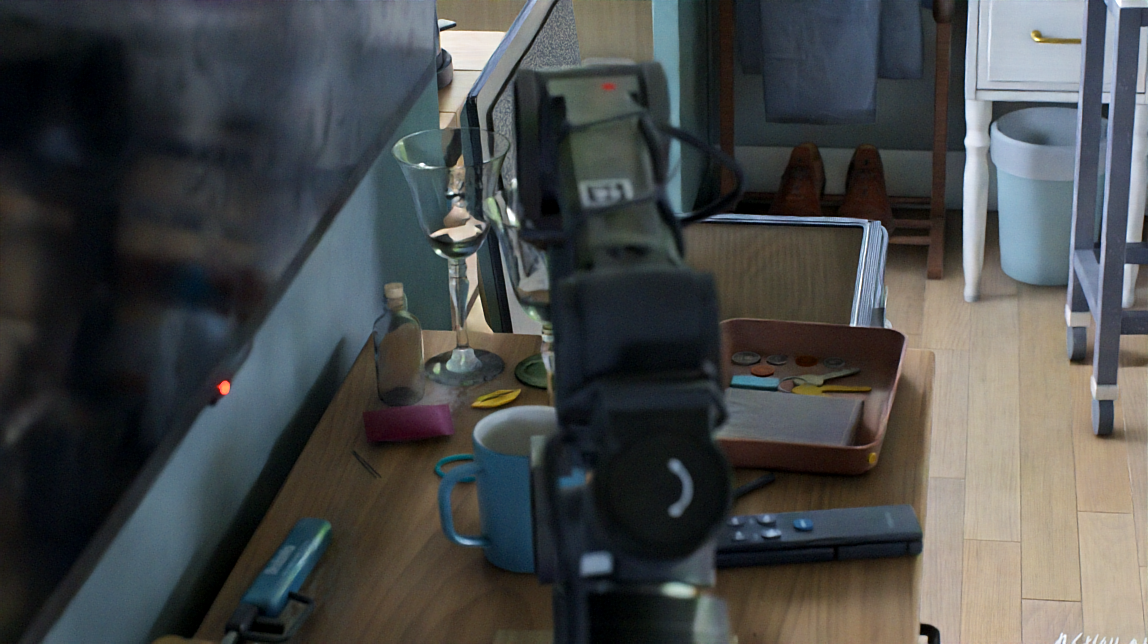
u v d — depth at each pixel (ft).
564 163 3.922
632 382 3.346
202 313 3.830
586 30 14.943
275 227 4.221
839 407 6.089
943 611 10.625
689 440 3.184
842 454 5.834
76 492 3.312
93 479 3.379
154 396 3.622
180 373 3.744
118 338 3.426
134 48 3.365
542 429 5.610
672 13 13.182
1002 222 13.976
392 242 7.370
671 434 3.185
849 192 14.356
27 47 2.961
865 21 13.584
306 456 6.089
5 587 3.074
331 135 4.558
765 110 13.903
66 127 3.127
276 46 4.105
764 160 15.186
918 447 6.018
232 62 3.852
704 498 3.171
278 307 6.173
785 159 15.159
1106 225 11.654
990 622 10.525
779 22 13.640
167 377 3.678
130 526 5.126
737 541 5.480
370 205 7.082
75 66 3.137
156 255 3.562
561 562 3.128
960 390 12.686
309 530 5.581
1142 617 10.516
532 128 4.192
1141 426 12.223
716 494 3.173
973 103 13.225
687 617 3.318
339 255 6.754
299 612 5.378
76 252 3.214
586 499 3.432
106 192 3.310
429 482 5.936
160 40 3.477
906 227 14.421
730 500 3.172
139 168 3.442
